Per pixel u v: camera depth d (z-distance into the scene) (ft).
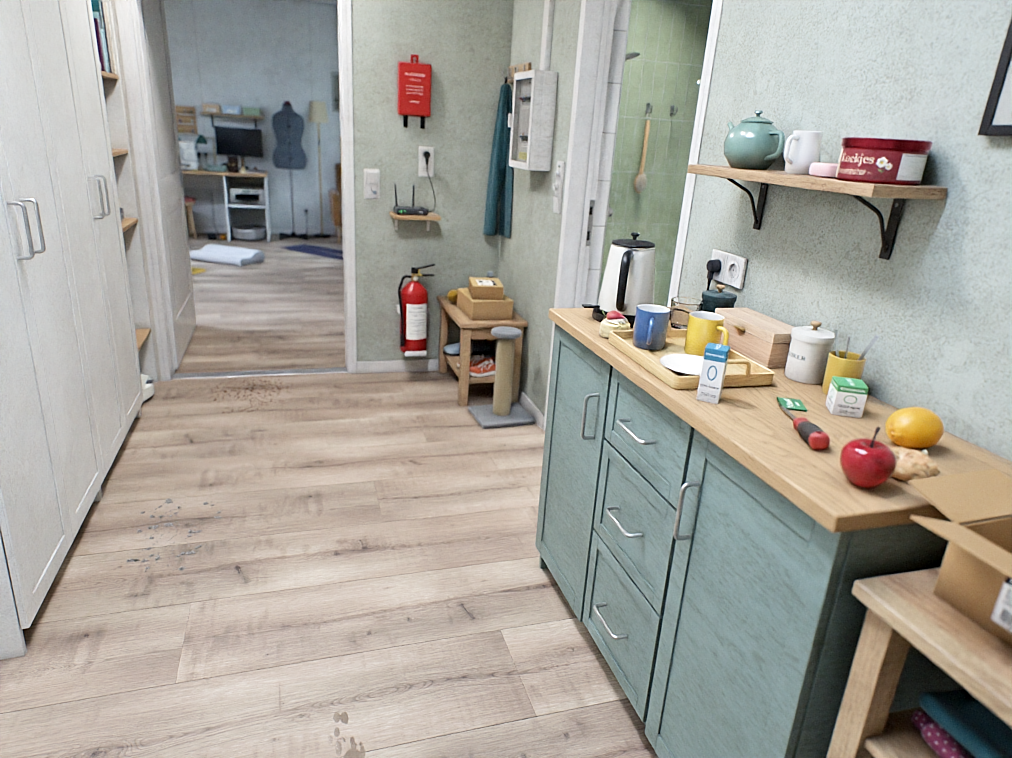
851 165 4.216
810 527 3.434
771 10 5.610
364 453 9.927
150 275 11.450
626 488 5.371
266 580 7.091
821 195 5.159
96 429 8.038
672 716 4.852
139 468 9.125
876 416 4.405
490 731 5.493
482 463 9.859
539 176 10.853
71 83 7.783
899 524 3.319
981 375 4.033
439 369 13.340
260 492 8.728
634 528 5.272
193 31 24.724
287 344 14.459
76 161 7.831
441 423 11.101
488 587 7.200
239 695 5.685
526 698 5.832
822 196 5.150
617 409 5.462
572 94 9.489
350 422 10.918
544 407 11.073
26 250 6.177
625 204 13.510
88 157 8.251
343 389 12.239
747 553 3.951
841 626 3.470
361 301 12.640
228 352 13.740
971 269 4.065
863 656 3.318
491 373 12.051
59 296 7.030
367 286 12.578
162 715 5.462
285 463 9.495
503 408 11.291
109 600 6.679
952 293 4.184
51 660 5.935
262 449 9.851
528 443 10.592
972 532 2.995
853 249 4.889
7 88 6.004
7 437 5.639
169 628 6.365
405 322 12.503
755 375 4.764
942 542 3.475
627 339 5.641
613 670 5.709
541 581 7.352
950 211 4.177
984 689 2.683
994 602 2.942
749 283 5.998
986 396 4.010
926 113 4.308
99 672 5.837
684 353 5.387
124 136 10.644
